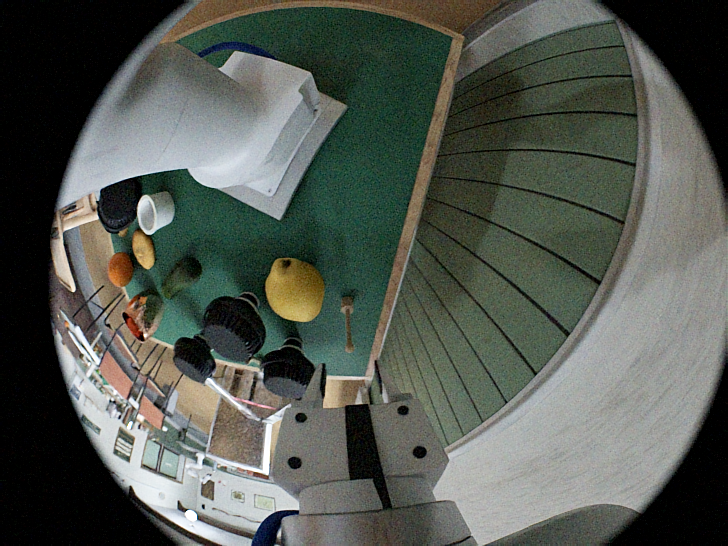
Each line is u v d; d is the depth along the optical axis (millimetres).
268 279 218
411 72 168
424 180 255
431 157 240
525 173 317
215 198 191
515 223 354
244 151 115
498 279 397
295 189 213
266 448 953
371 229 275
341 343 373
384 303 346
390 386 128
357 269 301
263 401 1198
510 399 298
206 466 2221
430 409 575
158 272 198
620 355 125
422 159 239
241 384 1049
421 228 835
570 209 226
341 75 156
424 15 210
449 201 624
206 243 216
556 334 242
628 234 123
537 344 275
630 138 80
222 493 1721
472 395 407
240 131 91
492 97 373
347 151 215
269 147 125
